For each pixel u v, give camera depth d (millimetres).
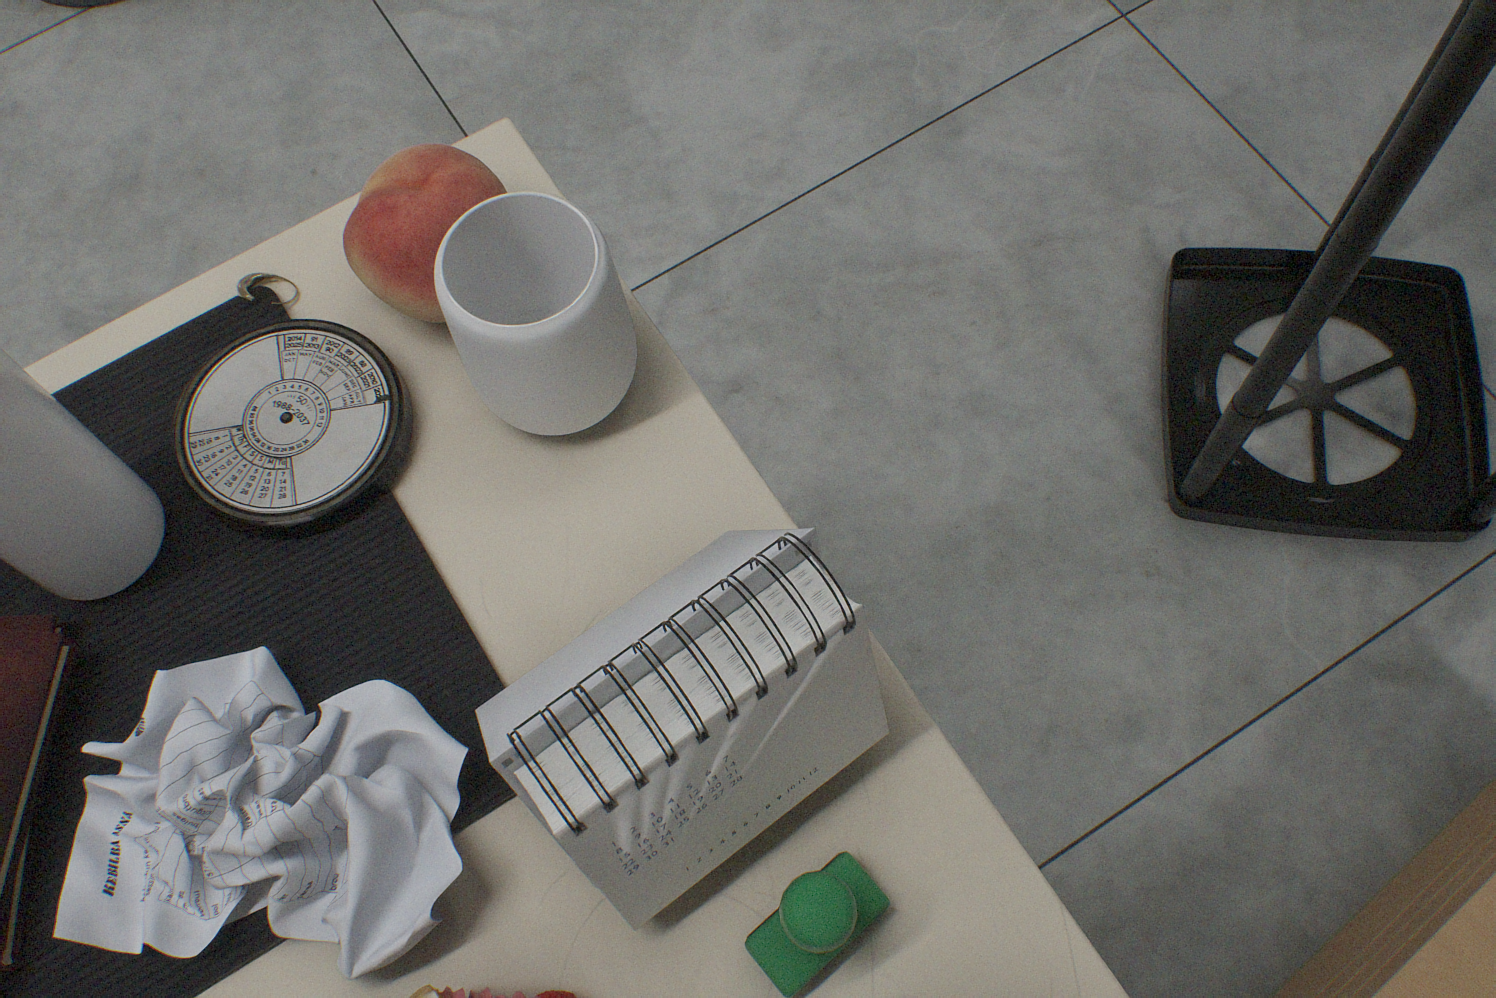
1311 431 1504
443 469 637
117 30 1801
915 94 1707
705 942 549
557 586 612
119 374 659
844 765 549
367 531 621
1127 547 1459
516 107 1723
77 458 543
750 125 1698
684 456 635
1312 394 1516
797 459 1515
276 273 684
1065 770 1368
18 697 564
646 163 1682
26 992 547
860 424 1529
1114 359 1549
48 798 578
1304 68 1700
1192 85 1695
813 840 563
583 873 562
